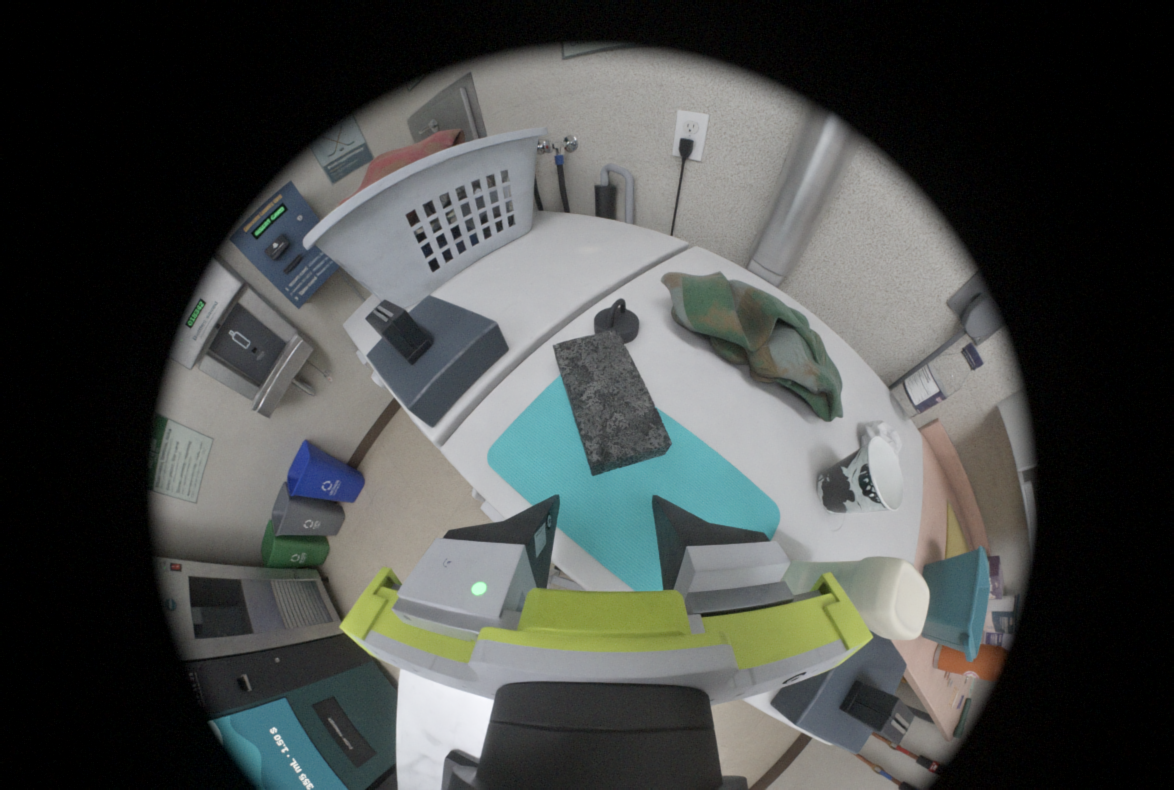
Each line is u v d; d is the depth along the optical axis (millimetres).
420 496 1205
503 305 297
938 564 148
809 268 258
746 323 205
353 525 1185
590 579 207
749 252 294
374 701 700
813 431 231
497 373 266
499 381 277
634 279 301
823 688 121
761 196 193
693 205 297
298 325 466
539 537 95
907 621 52
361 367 940
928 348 142
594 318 255
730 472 221
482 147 124
